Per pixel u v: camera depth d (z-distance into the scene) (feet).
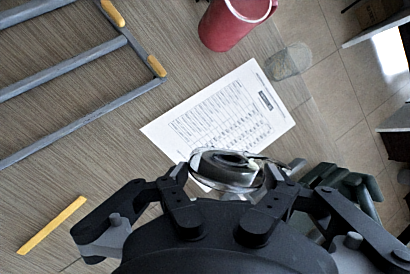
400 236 7.314
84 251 0.266
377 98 5.555
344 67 4.888
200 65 1.097
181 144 1.124
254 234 0.217
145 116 1.037
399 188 6.806
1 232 0.896
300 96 1.392
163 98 1.055
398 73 5.709
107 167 1.012
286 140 1.414
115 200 0.337
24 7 0.755
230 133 1.228
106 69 0.937
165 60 1.026
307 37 4.329
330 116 4.999
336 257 0.227
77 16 0.864
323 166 1.499
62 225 0.982
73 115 0.920
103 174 1.011
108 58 0.933
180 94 1.084
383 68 5.431
